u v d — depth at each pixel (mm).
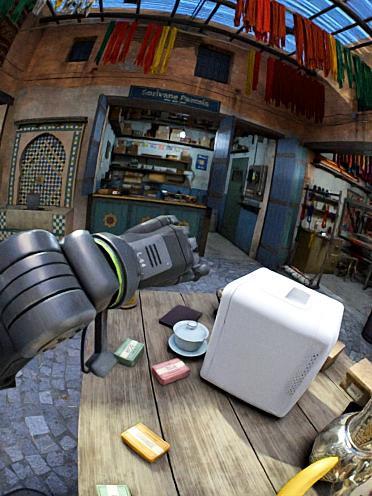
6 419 629
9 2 548
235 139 5163
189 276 270
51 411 842
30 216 2732
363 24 965
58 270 123
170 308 822
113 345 573
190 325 574
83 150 3077
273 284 453
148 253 211
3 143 2520
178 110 3177
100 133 2960
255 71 2476
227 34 2484
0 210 2559
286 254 4142
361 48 1572
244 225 4801
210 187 3626
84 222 3424
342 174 3746
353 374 420
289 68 2520
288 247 4105
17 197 2931
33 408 802
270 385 371
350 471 132
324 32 1315
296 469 226
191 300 905
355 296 3142
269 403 373
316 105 2871
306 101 2834
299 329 334
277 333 360
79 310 118
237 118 3408
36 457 509
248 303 395
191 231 3846
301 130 3717
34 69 2280
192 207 3711
